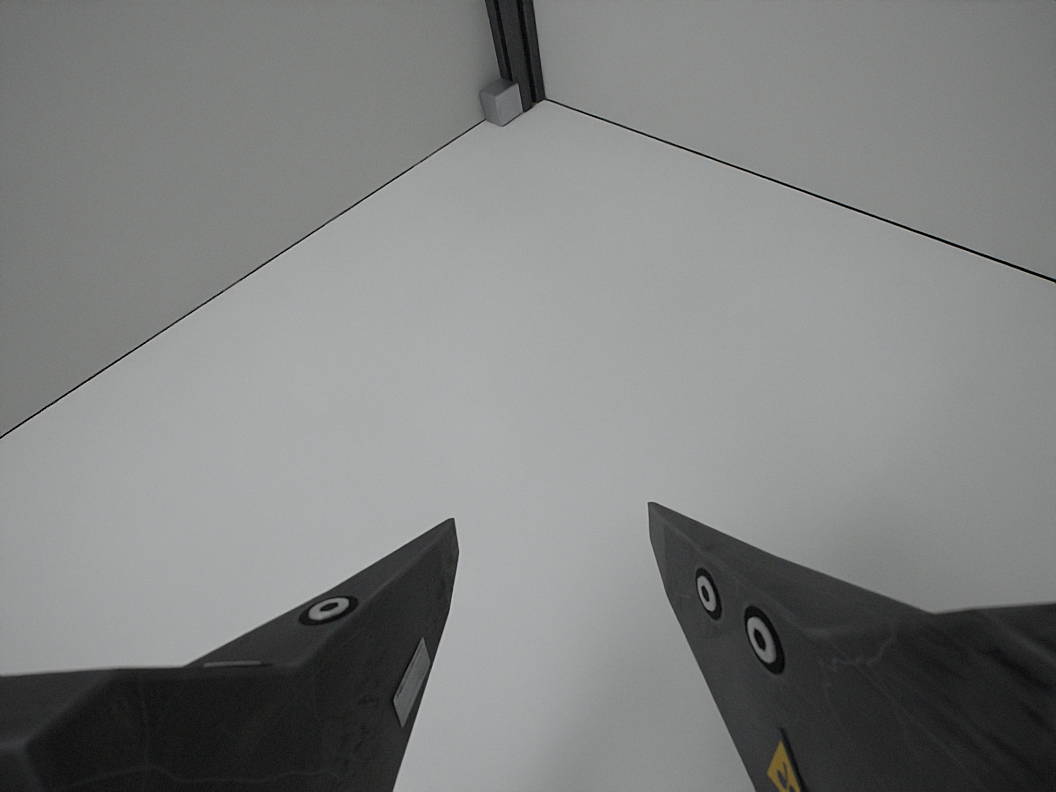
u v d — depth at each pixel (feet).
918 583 0.572
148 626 0.712
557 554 0.665
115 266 0.966
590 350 0.853
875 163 0.846
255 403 0.926
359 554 0.717
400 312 0.996
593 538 0.669
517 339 0.898
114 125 0.842
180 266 1.050
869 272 0.840
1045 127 0.654
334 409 0.882
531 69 1.303
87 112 0.809
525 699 0.577
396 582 0.243
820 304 0.820
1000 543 0.579
